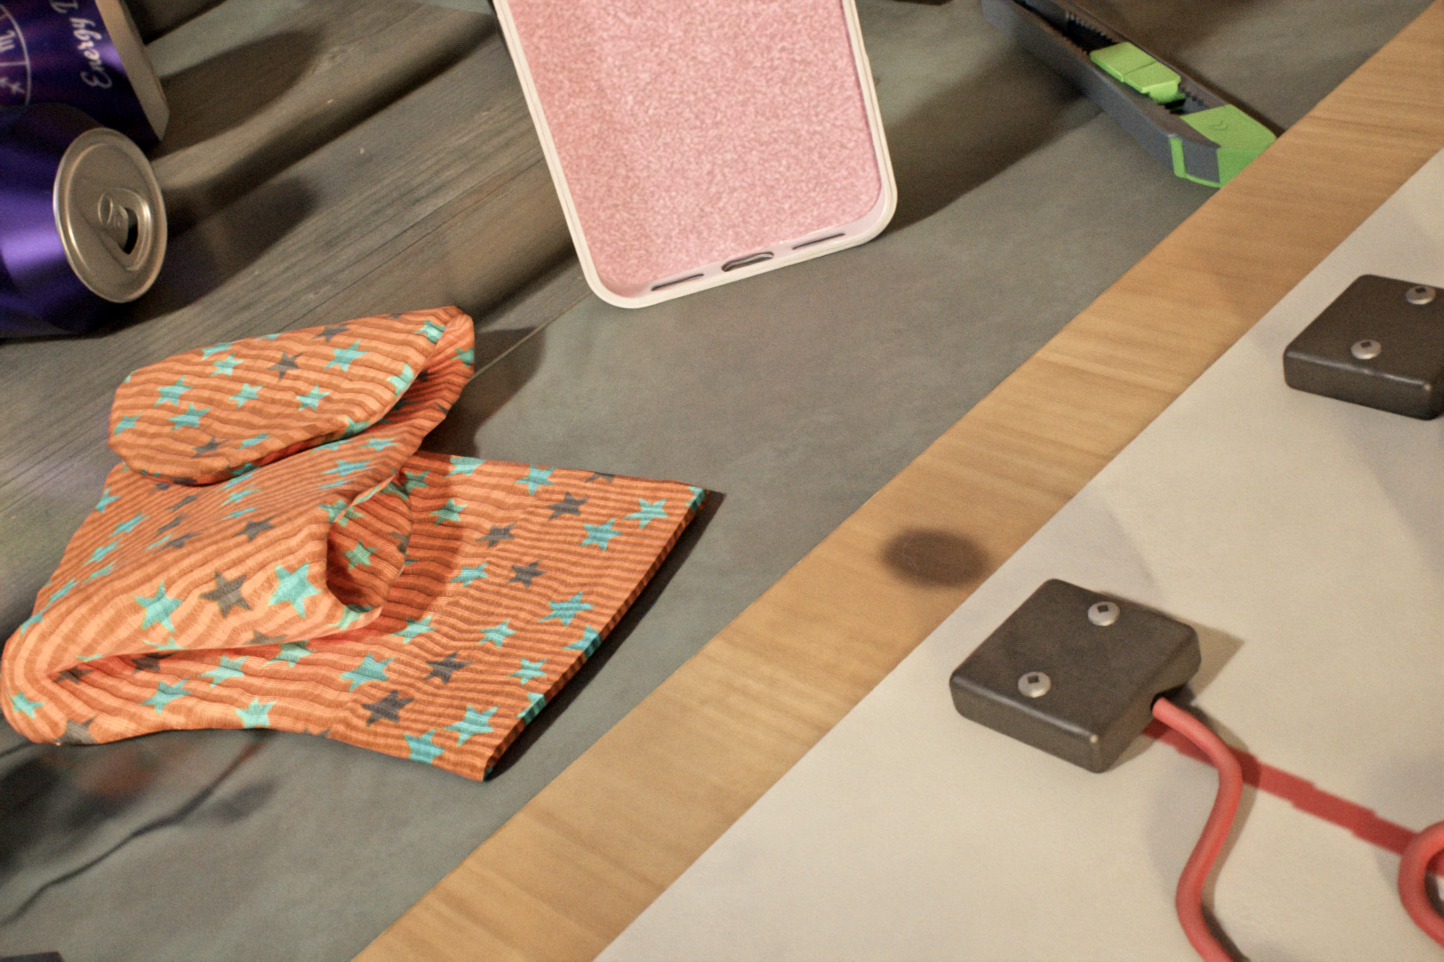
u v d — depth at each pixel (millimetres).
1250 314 379
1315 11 511
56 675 394
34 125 513
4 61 589
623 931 292
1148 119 467
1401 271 377
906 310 446
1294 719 293
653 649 372
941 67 541
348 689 377
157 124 617
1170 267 399
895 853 291
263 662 390
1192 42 515
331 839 353
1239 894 270
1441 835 267
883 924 281
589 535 398
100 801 377
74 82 594
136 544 421
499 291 500
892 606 336
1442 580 309
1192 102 476
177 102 660
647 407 441
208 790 371
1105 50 498
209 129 635
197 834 363
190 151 624
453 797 353
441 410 447
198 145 626
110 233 525
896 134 516
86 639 386
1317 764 285
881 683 321
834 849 295
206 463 431
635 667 369
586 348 468
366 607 389
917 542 349
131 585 386
